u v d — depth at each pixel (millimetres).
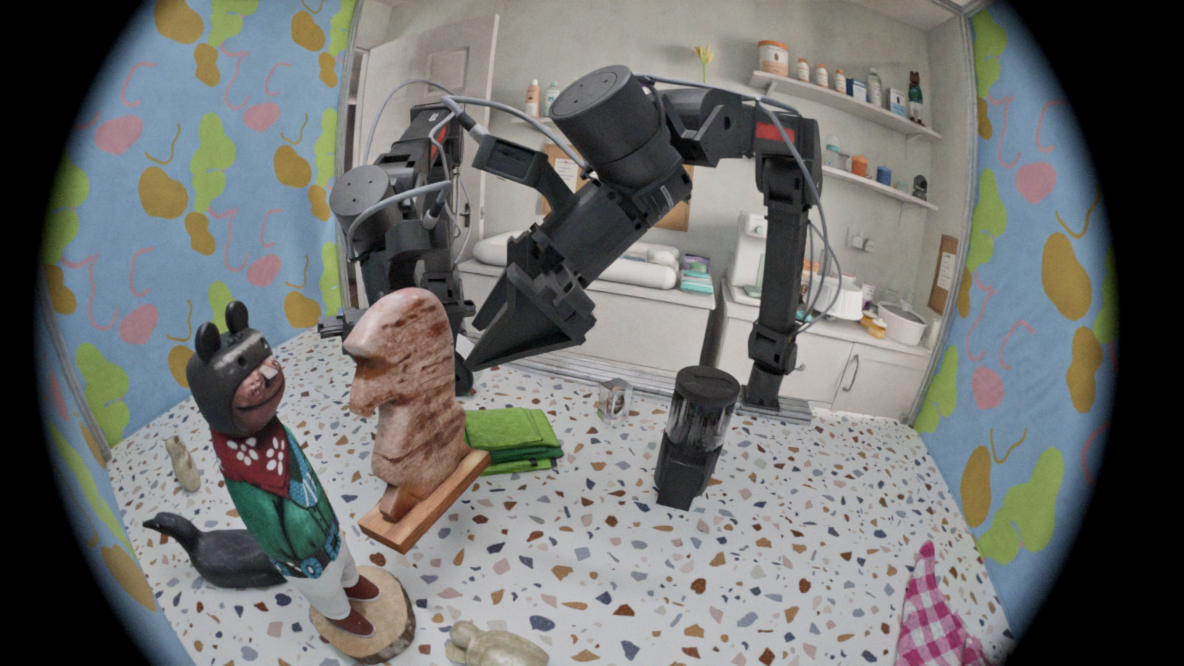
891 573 275
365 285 344
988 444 303
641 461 511
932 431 480
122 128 204
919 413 544
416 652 226
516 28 1428
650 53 1336
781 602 284
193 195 410
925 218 1177
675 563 351
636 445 543
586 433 564
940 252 1052
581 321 230
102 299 246
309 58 556
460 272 1800
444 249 310
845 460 492
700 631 267
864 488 426
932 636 163
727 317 1246
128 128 216
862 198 1277
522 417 548
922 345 1042
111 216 237
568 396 654
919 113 941
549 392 661
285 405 523
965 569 226
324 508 187
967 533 278
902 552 298
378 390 252
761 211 1456
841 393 1164
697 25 1222
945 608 187
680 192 262
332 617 190
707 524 402
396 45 1470
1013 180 257
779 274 496
